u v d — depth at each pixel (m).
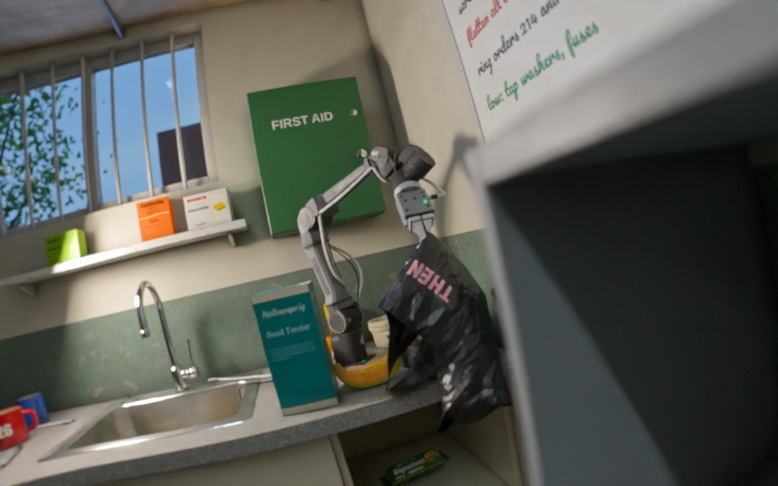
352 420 0.780
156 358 1.209
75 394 1.114
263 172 1.201
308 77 1.408
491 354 0.775
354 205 1.268
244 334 1.296
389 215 1.452
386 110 1.476
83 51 1.189
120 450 0.700
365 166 0.984
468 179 1.013
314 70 1.415
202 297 1.268
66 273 1.120
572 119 0.162
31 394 0.986
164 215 1.172
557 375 0.257
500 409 0.947
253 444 0.725
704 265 0.306
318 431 0.761
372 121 1.459
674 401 0.288
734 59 0.086
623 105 0.133
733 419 0.312
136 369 1.186
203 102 1.369
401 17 1.156
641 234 0.285
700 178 0.312
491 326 0.830
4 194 5.488
